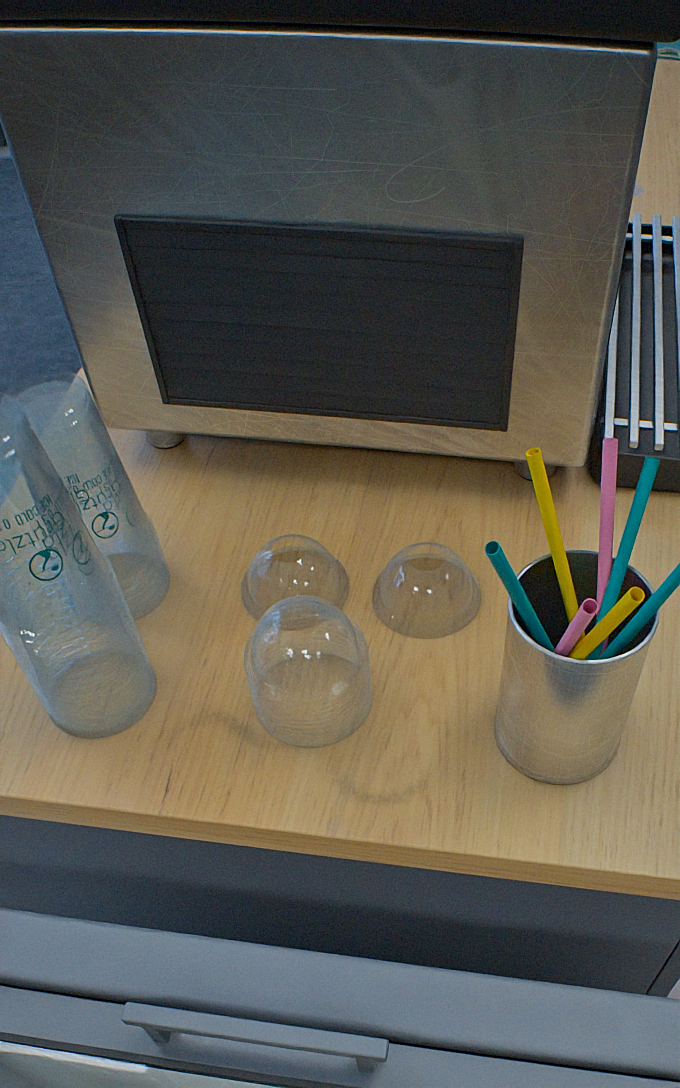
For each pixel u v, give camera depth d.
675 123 1.096
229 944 0.576
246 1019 0.519
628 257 0.918
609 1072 0.551
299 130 0.520
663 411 0.718
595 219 0.541
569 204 0.536
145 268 0.604
